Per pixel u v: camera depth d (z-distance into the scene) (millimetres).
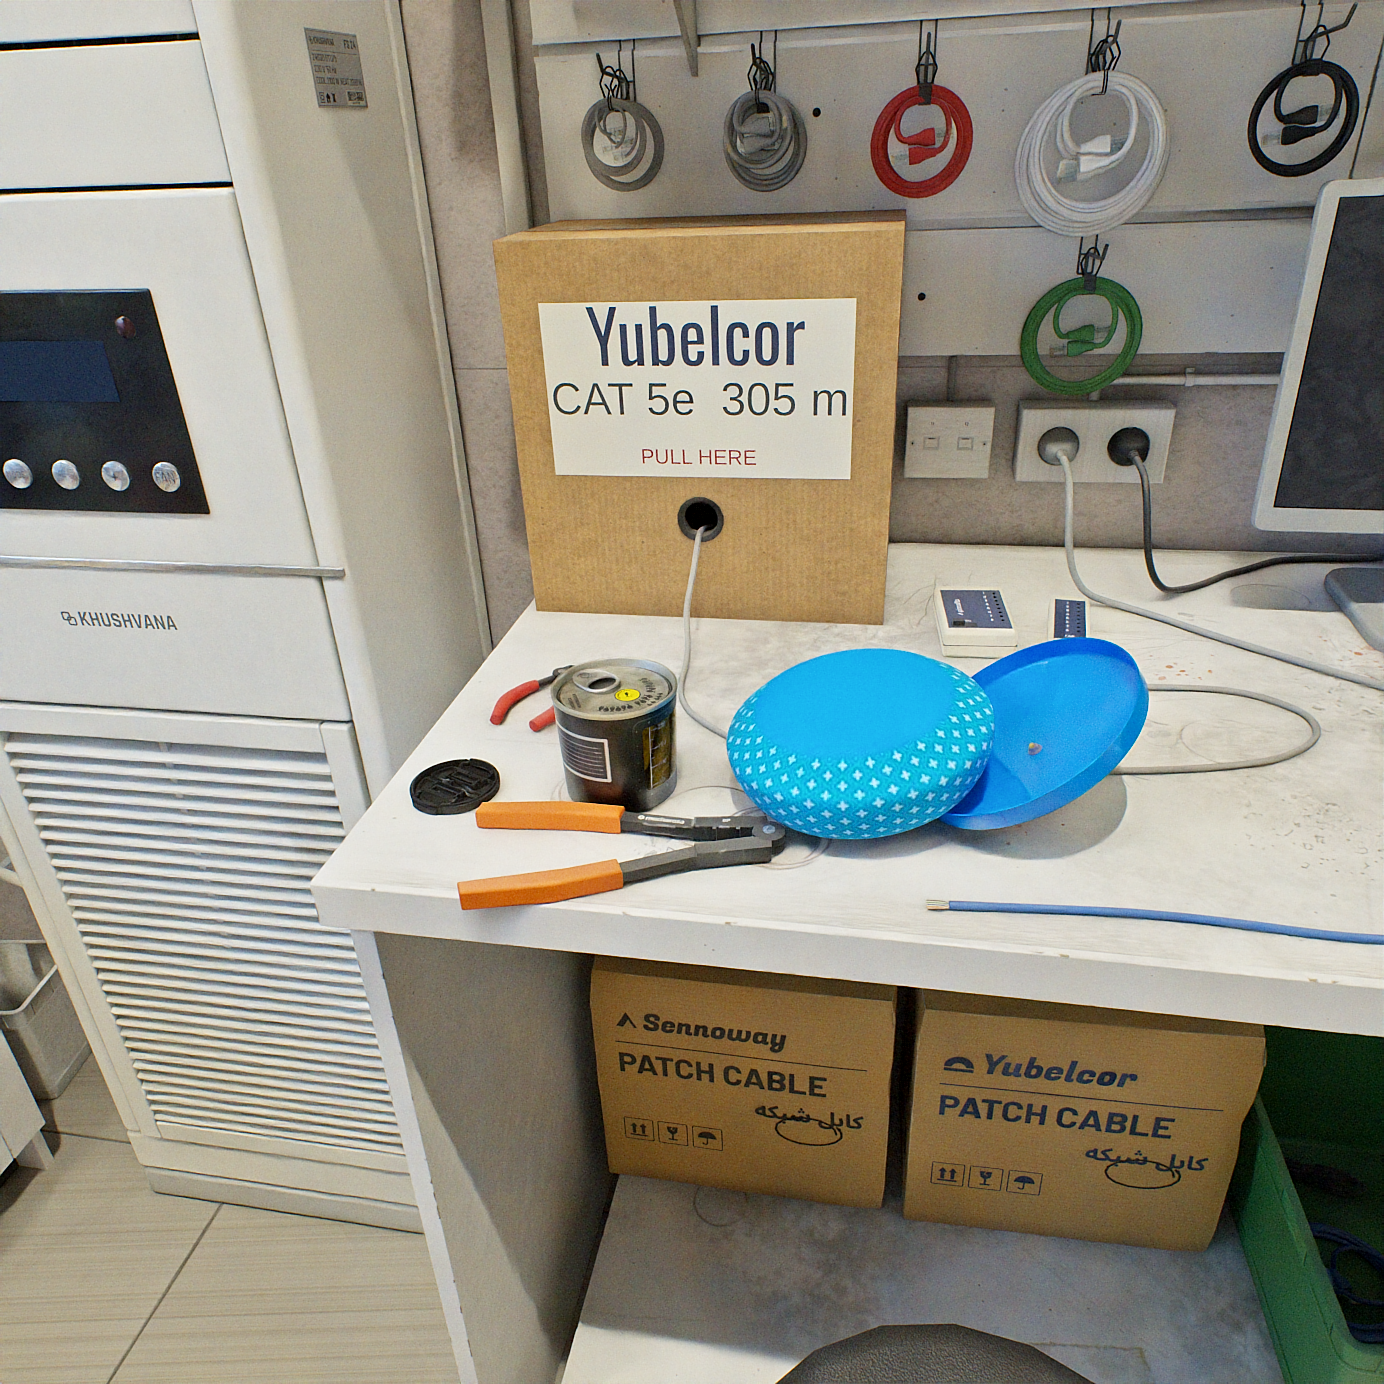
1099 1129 1135
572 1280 1301
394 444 1021
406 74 1008
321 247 877
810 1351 1128
